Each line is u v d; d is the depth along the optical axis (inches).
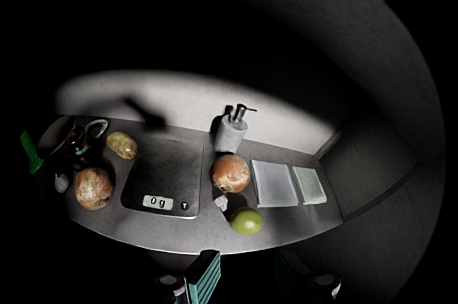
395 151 7.81
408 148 5.42
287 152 19.50
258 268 33.05
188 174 11.17
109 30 4.93
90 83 8.50
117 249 25.33
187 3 5.38
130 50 7.64
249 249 8.91
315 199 14.14
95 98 10.28
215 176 11.15
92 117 11.84
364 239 9.66
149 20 5.86
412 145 3.68
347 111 14.15
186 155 12.44
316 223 12.18
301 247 21.82
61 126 7.05
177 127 15.65
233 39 8.57
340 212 14.44
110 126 12.18
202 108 14.20
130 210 7.96
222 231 9.43
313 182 16.30
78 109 10.34
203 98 13.23
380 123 10.41
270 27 7.47
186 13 6.18
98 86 9.28
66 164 6.79
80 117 10.90
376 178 10.81
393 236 4.86
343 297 6.39
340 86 11.28
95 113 11.91
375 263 5.48
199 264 2.10
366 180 12.58
